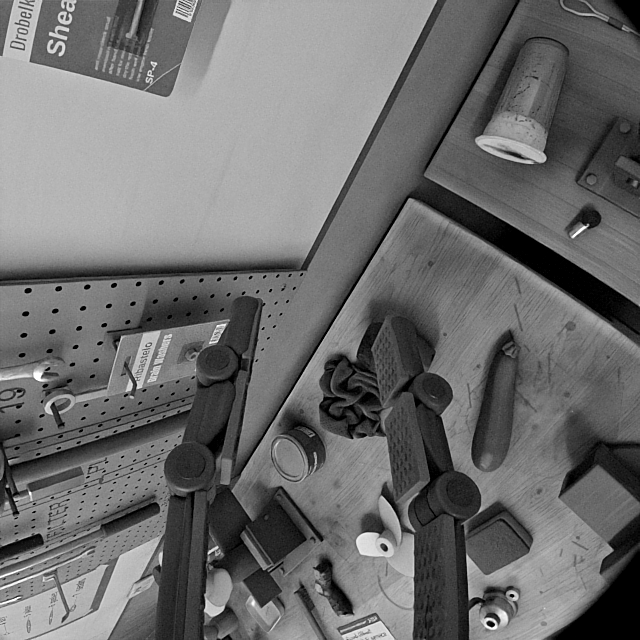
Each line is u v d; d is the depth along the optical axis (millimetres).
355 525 762
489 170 553
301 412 845
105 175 321
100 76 225
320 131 445
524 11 491
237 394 136
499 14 510
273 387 824
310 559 855
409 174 629
